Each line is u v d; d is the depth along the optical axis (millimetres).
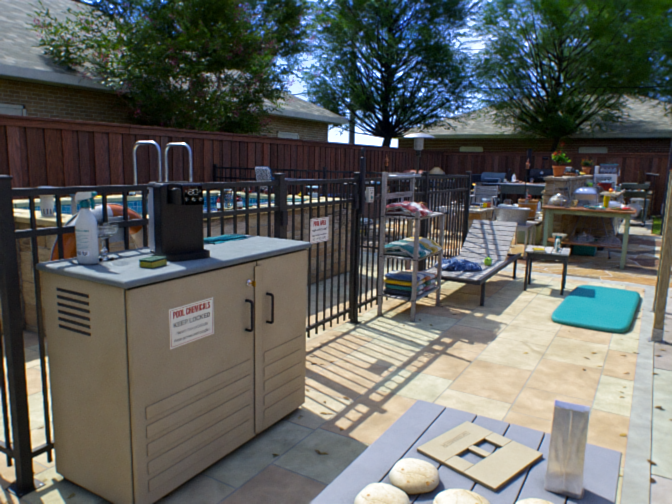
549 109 21866
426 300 5448
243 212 3227
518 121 22916
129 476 2022
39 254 4004
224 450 2427
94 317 2006
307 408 3007
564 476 1277
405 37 18698
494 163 18211
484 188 12936
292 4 11312
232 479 2325
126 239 2532
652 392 3386
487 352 3977
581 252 8475
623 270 7319
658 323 4288
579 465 1263
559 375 3570
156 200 2255
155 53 9900
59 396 2198
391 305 5225
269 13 11341
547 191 8266
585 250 8440
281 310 2698
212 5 10077
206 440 2316
